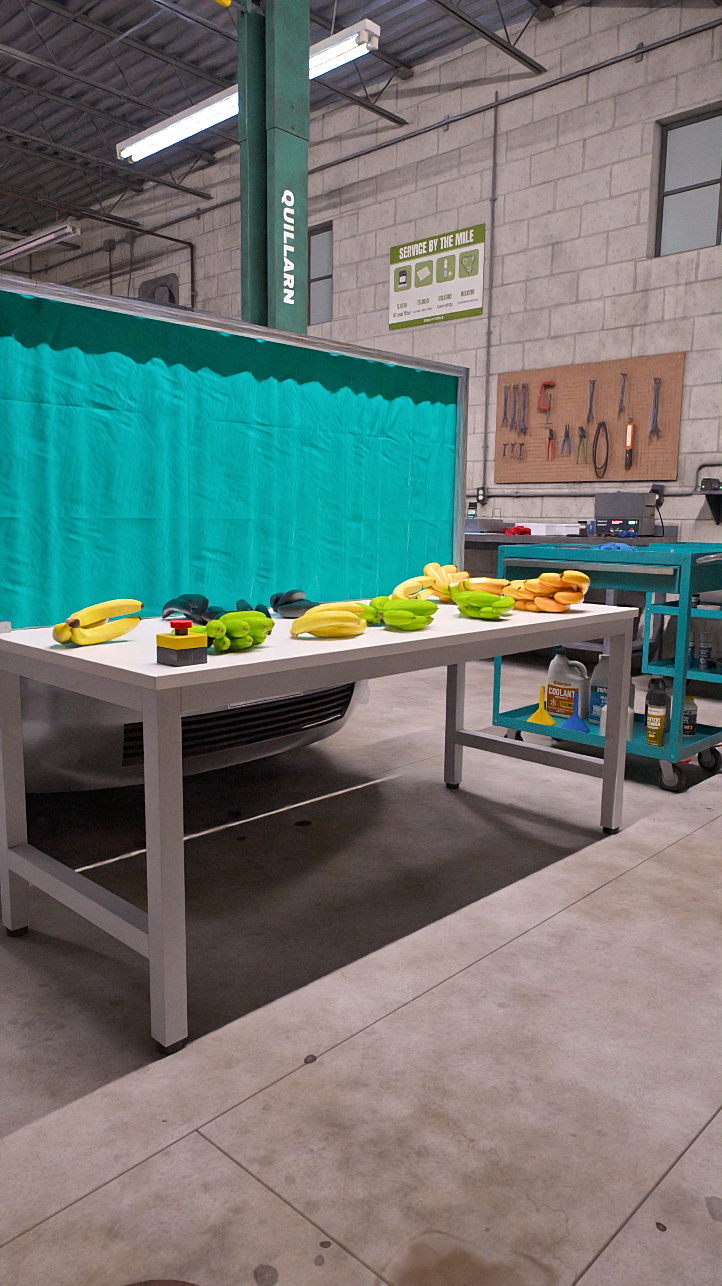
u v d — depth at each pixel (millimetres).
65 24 5978
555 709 3879
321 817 2957
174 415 2321
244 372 2459
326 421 2705
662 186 5540
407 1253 1217
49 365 2065
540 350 6134
